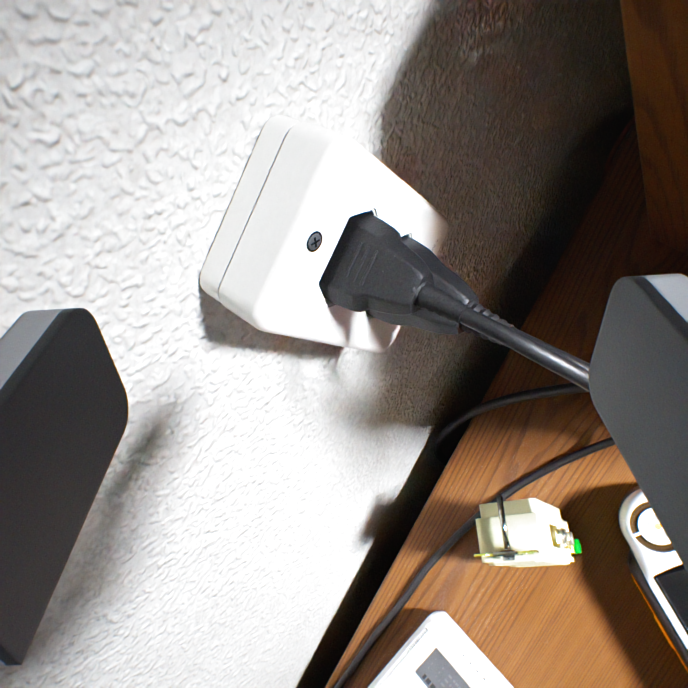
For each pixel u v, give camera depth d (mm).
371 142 212
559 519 315
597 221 360
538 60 283
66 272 143
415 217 200
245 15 147
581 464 349
